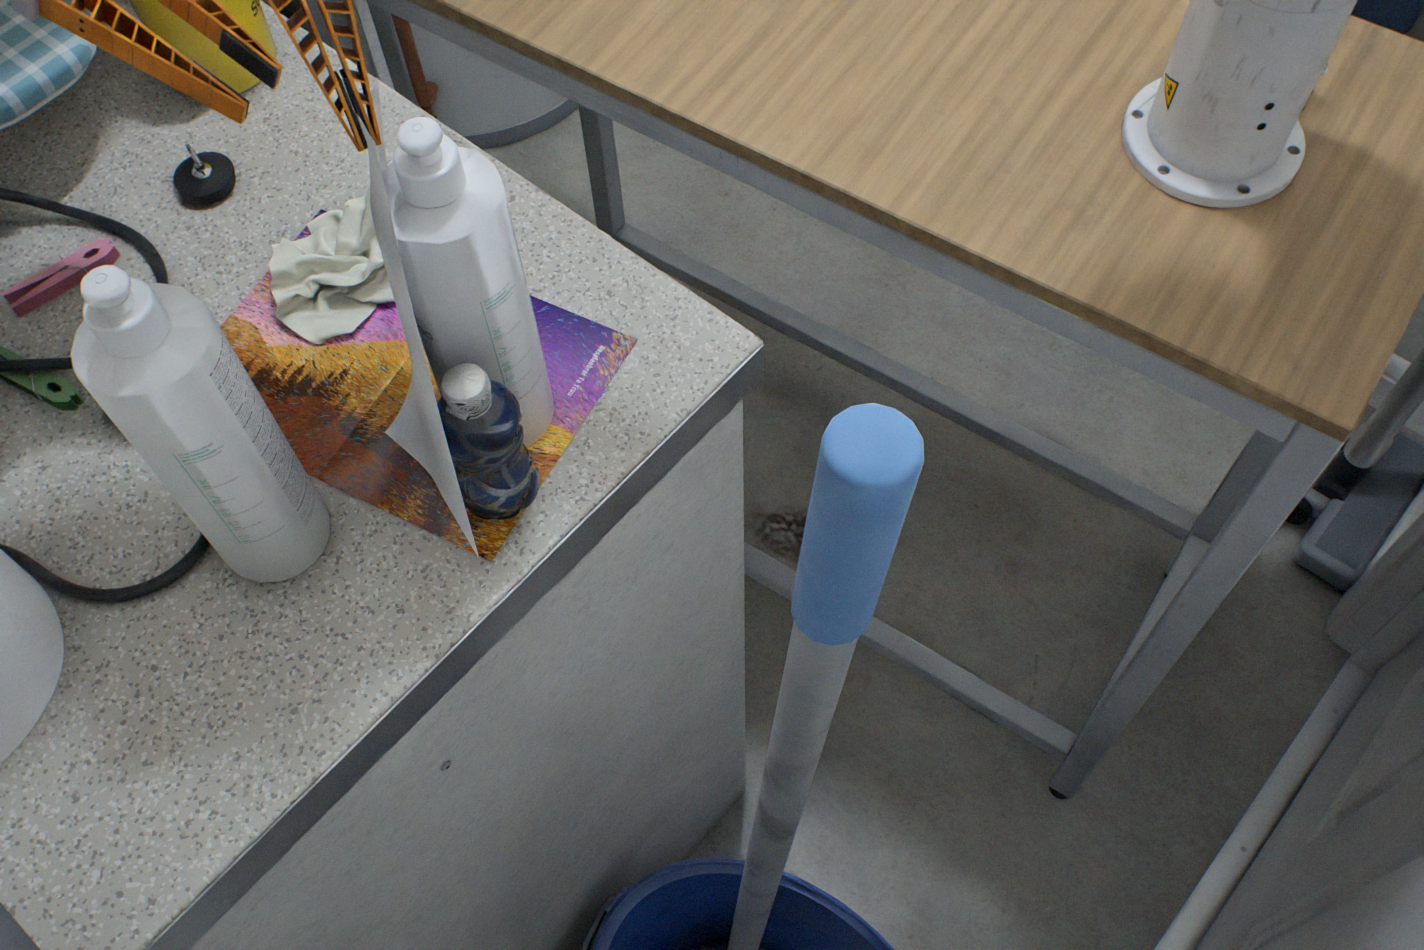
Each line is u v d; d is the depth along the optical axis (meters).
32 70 0.791
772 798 0.601
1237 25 0.796
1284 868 1.293
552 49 0.998
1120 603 1.663
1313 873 1.157
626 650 0.919
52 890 0.632
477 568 0.712
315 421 0.762
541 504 0.731
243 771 0.659
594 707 0.936
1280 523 0.916
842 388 1.840
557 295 0.805
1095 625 1.649
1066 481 1.754
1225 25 0.802
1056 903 1.480
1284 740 1.567
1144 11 0.999
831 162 0.932
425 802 0.790
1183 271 0.873
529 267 0.816
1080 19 0.997
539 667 0.808
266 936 0.721
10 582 0.657
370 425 0.760
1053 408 1.813
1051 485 1.752
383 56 1.814
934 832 1.525
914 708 1.601
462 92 1.983
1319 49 0.802
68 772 0.661
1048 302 0.881
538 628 0.770
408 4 1.062
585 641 0.844
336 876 0.749
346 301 0.805
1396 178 0.908
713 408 0.778
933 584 1.684
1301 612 1.649
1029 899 1.483
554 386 0.770
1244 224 0.891
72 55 0.800
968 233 0.895
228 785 0.655
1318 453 0.840
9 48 0.802
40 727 0.674
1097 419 1.801
